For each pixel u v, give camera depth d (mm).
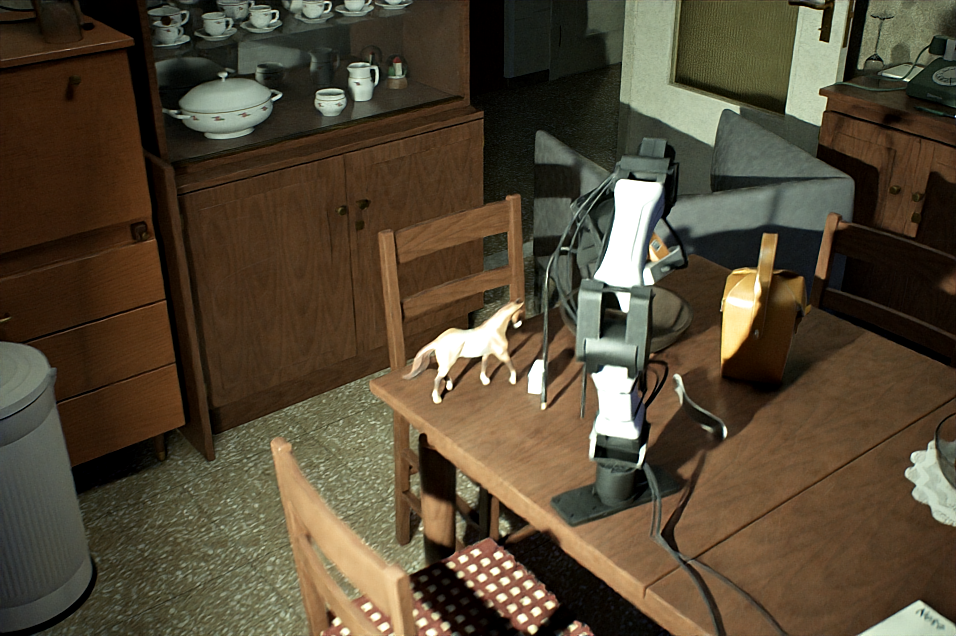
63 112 2476
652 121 4234
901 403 1928
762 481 1731
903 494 1701
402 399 1946
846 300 2486
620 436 1629
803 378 2003
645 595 1524
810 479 1735
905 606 1485
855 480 1733
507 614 1908
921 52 3310
